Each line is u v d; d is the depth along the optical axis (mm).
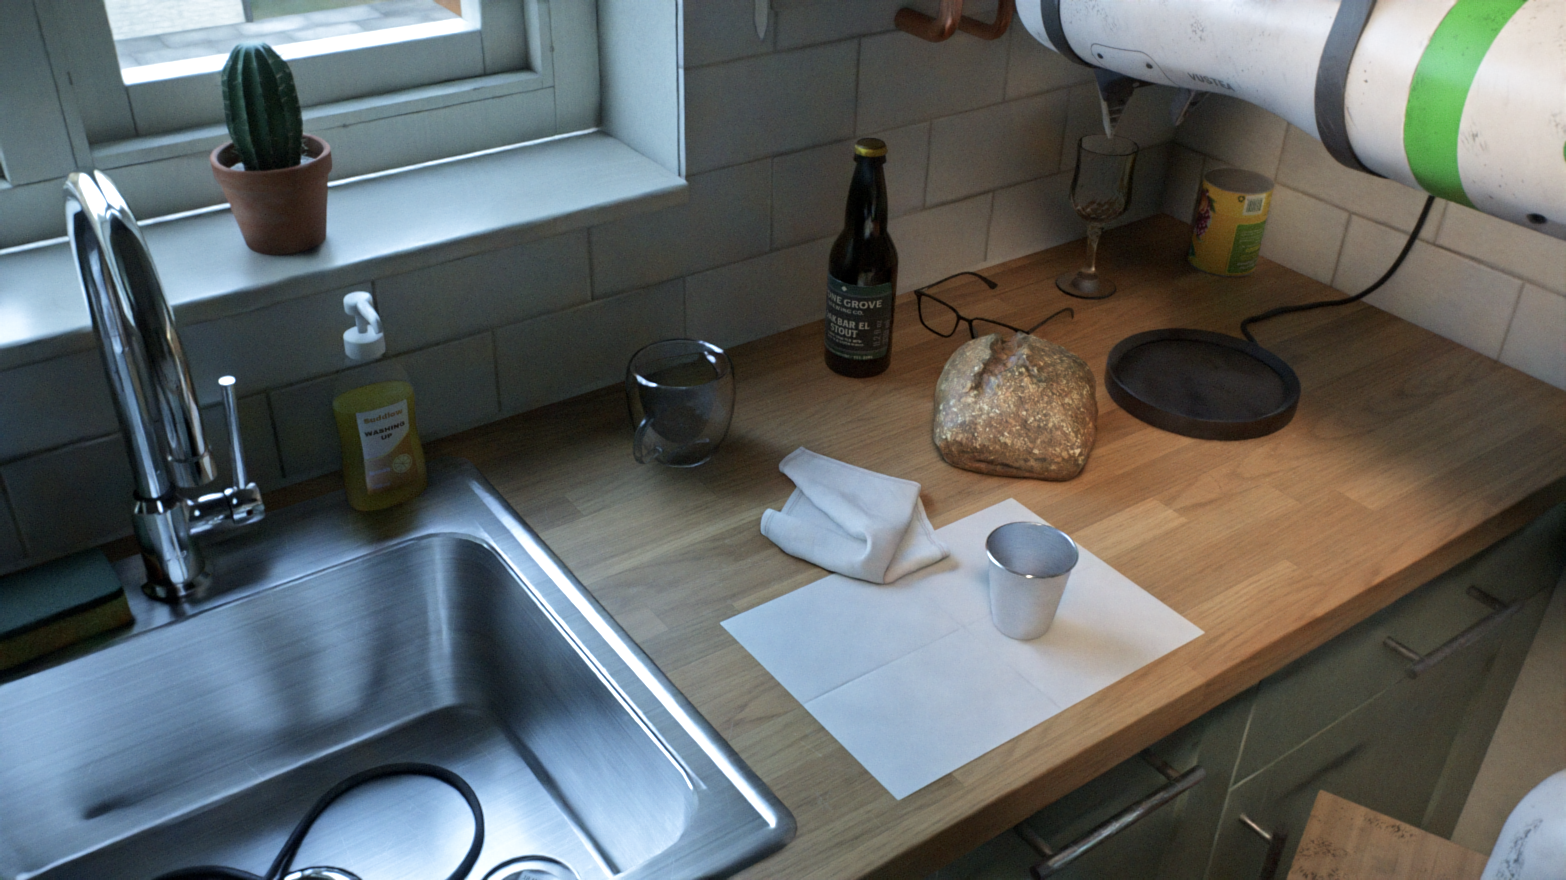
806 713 952
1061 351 1244
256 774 1107
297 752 1122
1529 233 1338
